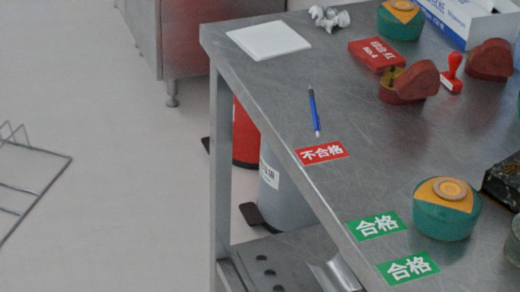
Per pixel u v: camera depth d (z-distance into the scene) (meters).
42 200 2.246
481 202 1.007
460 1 1.436
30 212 2.201
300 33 1.448
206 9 2.476
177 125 2.581
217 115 1.536
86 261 2.056
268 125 1.210
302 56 1.378
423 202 0.997
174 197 2.286
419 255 0.982
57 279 1.997
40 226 2.156
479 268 0.968
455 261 0.977
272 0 2.550
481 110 1.264
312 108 1.231
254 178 2.374
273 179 2.069
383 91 1.259
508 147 1.183
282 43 1.402
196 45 2.541
